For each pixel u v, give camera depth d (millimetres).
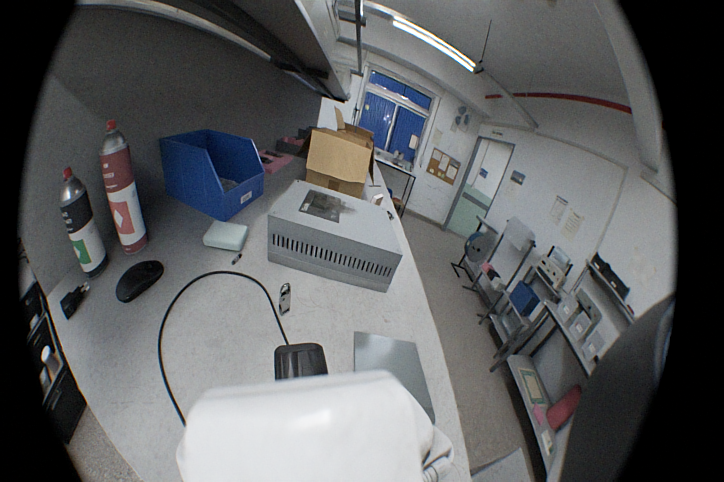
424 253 2910
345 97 1744
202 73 386
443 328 1724
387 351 273
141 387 105
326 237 324
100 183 155
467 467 149
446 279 2502
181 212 359
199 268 273
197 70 361
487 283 2400
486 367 1421
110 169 130
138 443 64
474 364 1431
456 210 4003
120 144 139
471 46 1863
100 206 165
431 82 2827
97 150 129
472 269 2836
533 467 575
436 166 3599
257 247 371
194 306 220
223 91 518
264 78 759
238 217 427
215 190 355
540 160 1569
